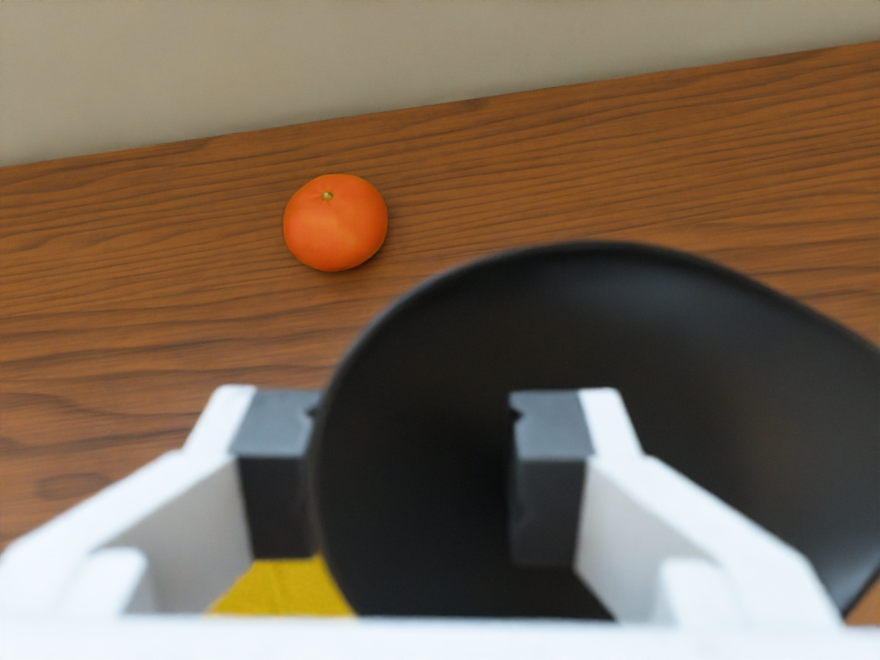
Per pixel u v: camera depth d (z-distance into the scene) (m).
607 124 0.404
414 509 0.093
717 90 0.410
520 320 0.112
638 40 0.430
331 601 0.260
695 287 0.123
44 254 0.392
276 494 0.087
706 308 0.124
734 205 0.359
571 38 0.425
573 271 0.114
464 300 0.103
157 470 0.081
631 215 0.363
